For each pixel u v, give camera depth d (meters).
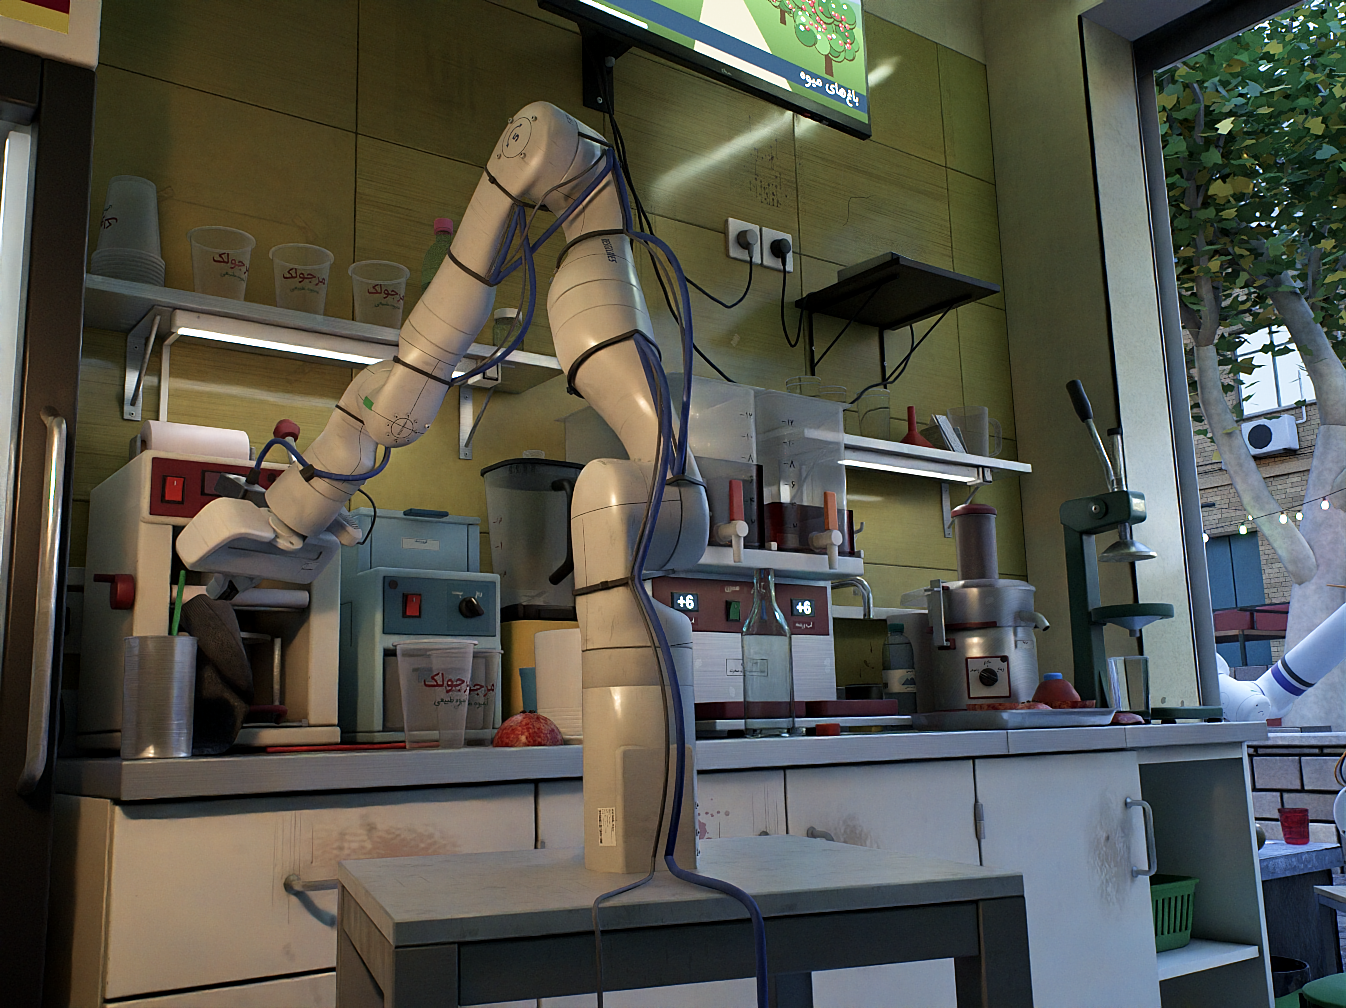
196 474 1.497
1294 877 3.429
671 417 0.994
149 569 1.455
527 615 1.863
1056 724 1.959
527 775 1.369
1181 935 2.257
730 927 0.805
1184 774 2.402
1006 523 2.924
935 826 1.771
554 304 1.136
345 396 1.349
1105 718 2.032
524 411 2.178
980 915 0.863
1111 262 2.862
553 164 1.202
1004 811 1.863
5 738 1.092
